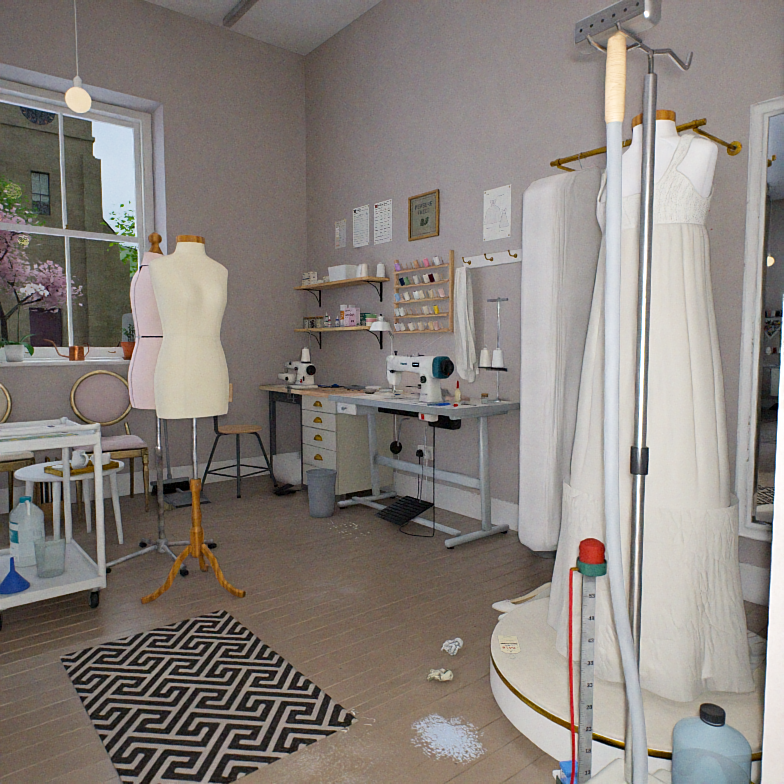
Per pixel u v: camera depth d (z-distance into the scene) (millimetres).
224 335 4800
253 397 4988
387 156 4318
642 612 1616
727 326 2593
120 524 3306
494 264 3567
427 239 4032
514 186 3447
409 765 1565
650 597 1602
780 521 784
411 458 4265
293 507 4056
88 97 3281
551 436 2525
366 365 4629
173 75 4441
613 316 1015
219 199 4713
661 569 1586
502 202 3519
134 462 4420
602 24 981
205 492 4470
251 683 1937
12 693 1890
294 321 5190
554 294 2485
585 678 1312
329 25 4624
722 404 1624
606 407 1040
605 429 1047
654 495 1605
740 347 2556
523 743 1652
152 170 4645
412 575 2861
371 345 4568
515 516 3535
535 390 2557
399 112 4194
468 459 3830
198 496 2658
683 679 1555
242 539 3388
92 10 4083
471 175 3700
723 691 1637
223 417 4834
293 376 4544
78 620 2391
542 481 2552
